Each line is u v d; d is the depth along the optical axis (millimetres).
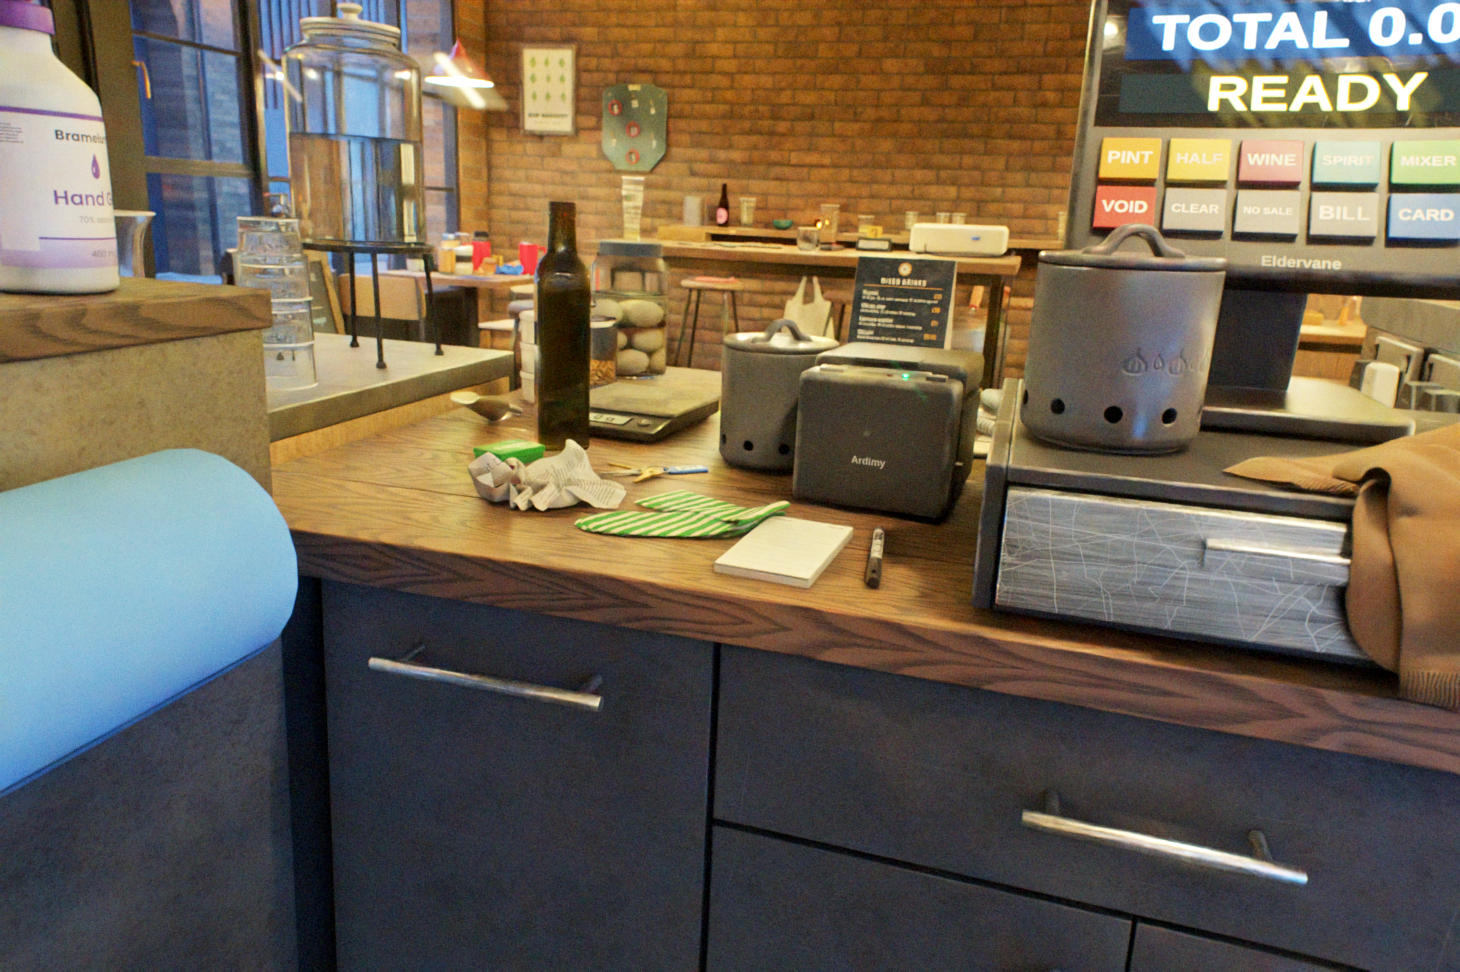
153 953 778
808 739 783
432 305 1487
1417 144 795
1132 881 732
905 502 934
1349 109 819
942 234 3384
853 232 5557
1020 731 732
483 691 862
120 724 544
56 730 491
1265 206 808
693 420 1291
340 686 904
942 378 914
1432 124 801
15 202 657
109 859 728
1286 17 853
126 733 728
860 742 770
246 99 4300
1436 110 803
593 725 837
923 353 1028
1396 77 818
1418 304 1246
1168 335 708
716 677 809
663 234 3820
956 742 748
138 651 526
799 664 771
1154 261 696
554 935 895
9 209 658
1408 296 792
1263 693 650
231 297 758
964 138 5299
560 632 827
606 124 5810
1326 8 847
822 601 736
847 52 5369
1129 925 740
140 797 747
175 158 3988
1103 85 874
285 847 909
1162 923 739
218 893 836
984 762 745
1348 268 785
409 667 825
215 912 835
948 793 759
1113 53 880
